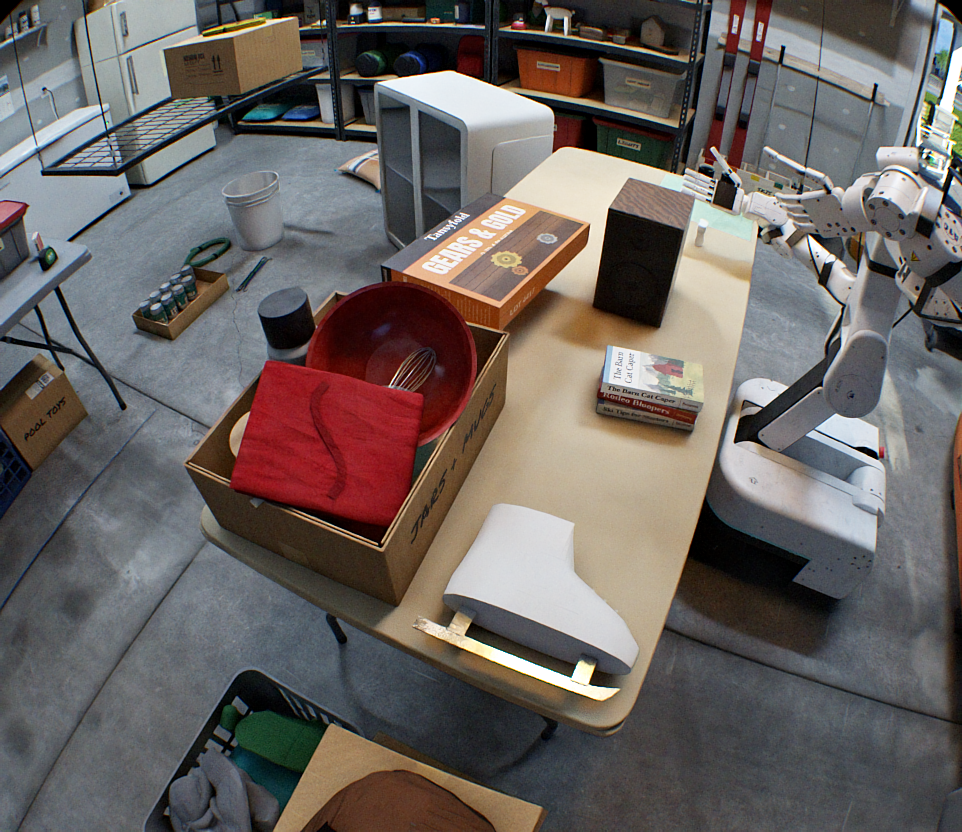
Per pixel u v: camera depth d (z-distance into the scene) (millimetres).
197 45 1816
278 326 783
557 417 1064
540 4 2793
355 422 785
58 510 1747
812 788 1204
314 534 741
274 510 739
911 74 2092
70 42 2578
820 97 2601
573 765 1314
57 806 1070
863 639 1490
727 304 1316
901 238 600
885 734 1271
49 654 1391
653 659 1501
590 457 1006
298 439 754
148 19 2605
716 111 2964
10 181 2371
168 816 997
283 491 722
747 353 2330
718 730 1354
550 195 1645
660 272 1131
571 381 1124
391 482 774
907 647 1450
